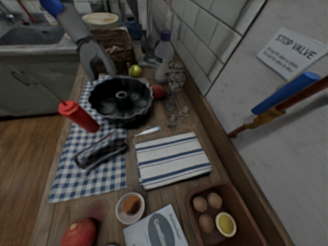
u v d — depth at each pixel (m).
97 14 0.879
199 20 0.417
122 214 0.291
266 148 0.269
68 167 0.376
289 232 0.252
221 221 0.301
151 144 0.372
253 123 0.235
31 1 0.929
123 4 1.047
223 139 0.382
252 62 0.267
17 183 1.066
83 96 0.554
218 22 0.337
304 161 0.207
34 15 0.998
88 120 0.383
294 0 0.186
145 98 0.542
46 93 1.135
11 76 0.930
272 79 0.234
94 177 0.365
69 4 0.290
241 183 0.337
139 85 0.527
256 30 0.248
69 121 0.476
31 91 1.091
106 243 0.287
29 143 1.280
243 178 0.327
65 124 0.467
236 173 0.350
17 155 1.203
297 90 0.135
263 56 0.241
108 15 0.890
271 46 0.224
